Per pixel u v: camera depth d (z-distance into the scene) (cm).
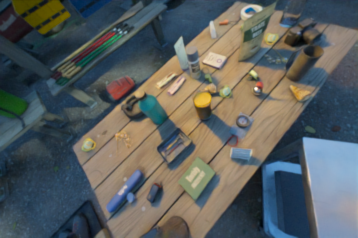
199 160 50.6
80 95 167.6
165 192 51.0
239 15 85.8
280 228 82.7
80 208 129.3
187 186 47.7
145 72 193.4
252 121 55.2
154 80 76.8
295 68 54.5
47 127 145.7
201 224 44.7
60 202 137.1
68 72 130.8
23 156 172.9
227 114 59.2
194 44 82.8
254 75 61.4
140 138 62.9
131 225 48.6
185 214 46.7
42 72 131.3
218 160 52.0
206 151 54.3
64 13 128.5
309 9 180.0
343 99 124.2
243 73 66.6
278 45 69.5
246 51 64.9
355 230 42.2
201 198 47.8
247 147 51.8
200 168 49.4
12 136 126.7
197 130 58.9
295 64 53.9
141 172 53.8
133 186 52.3
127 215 50.3
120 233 48.3
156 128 63.8
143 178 54.8
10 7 190.2
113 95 170.3
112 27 165.9
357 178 47.2
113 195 54.4
